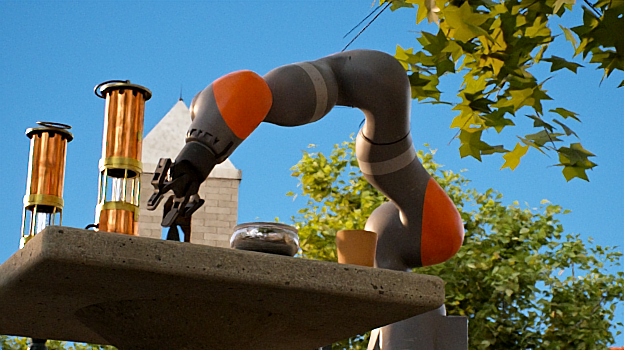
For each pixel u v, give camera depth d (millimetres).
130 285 2213
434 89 7288
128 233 2184
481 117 6568
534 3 5511
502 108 6601
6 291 2292
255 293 2251
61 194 2474
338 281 2254
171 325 2351
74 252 2068
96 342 2749
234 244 2279
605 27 5388
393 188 3112
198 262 2153
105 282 2196
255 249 2257
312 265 2241
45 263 2079
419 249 3162
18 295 2313
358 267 2282
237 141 2741
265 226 2261
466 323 3116
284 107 2864
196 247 2161
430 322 3100
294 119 2874
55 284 2220
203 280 2166
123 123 2236
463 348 3093
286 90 2855
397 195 3120
